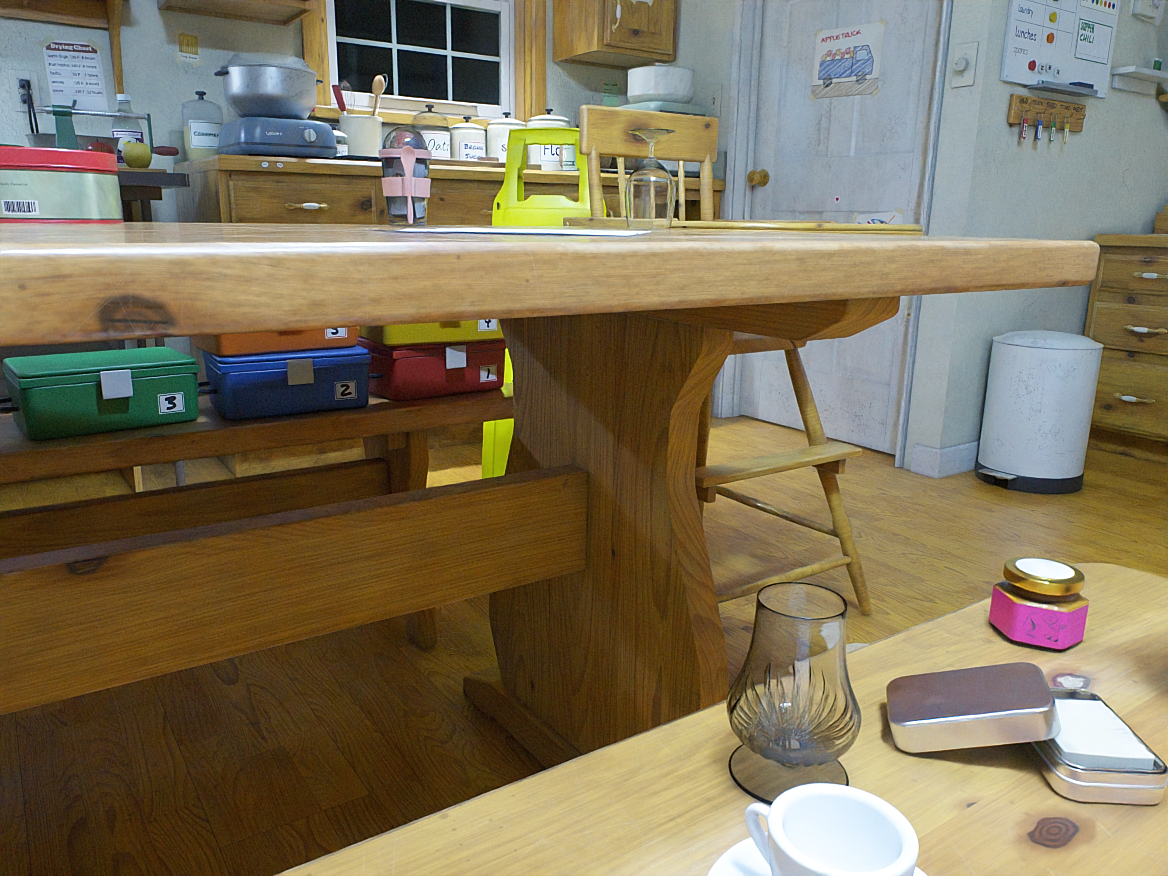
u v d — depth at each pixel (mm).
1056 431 2539
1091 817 482
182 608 836
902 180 2802
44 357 1328
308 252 422
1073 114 2716
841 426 3129
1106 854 453
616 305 530
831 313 724
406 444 1529
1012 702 520
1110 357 2962
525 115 3493
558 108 3574
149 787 1205
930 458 2733
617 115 1682
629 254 527
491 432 2008
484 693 1380
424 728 1353
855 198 2958
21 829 1119
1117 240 2870
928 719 528
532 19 3416
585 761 524
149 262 383
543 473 1060
